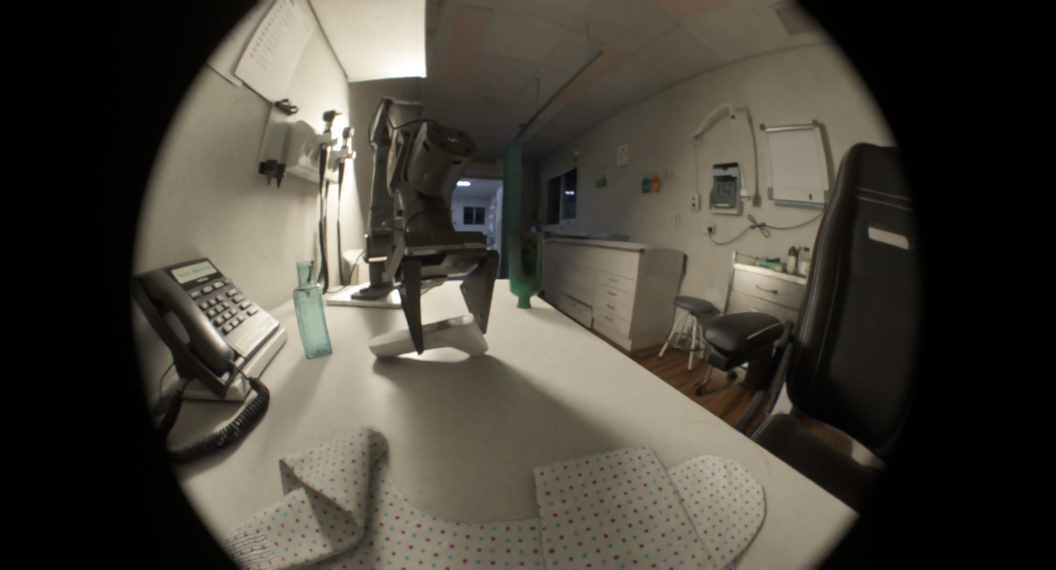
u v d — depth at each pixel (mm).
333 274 732
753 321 238
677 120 1617
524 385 229
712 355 259
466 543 73
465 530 81
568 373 253
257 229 283
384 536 64
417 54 473
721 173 1338
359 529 57
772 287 800
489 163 4519
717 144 1313
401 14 270
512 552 71
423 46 426
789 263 880
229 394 90
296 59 184
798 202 760
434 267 243
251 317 181
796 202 774
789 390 269
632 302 1779
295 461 74
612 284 2009
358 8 184
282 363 187
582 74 1680
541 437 161
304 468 75
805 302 281
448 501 99
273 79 154
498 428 168
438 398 197
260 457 68
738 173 1192
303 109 325
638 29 906
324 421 133
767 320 251
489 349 303
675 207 1894
